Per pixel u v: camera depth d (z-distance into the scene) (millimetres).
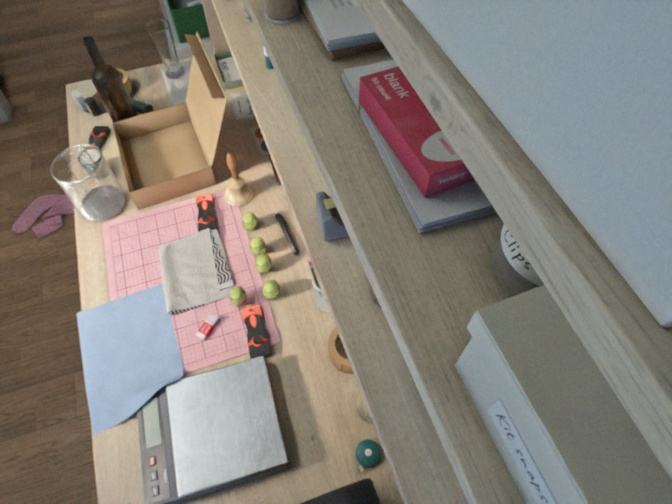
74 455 1791
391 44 233
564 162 157
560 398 256
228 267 1185
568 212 162
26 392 1918
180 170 1362
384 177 459
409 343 369
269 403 969
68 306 2126
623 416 251
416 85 220
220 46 1619
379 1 232
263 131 888
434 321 379
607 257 152
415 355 364
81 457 1787
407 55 220
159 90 1553
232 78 1571
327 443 971
